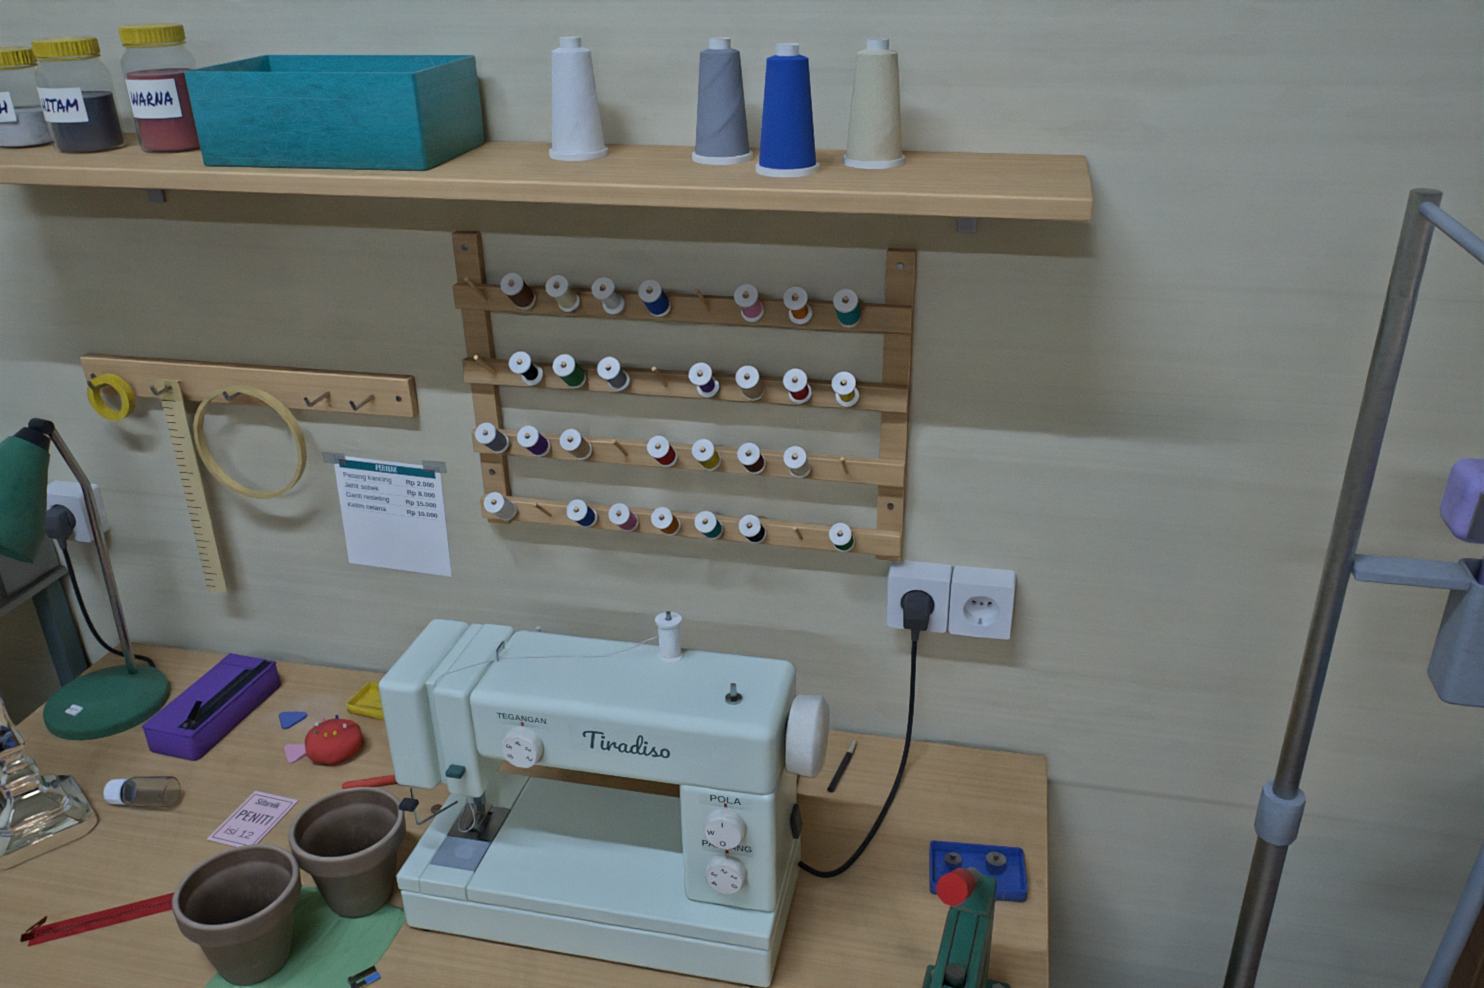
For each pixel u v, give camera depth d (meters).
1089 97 1.133
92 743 1.489
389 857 1.203
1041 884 1.248
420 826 1.343
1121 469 1.289
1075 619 1.381
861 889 1.245
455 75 1.180
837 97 1.185
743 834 1.067
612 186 1.069
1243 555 1.301
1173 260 1.181
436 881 1.164
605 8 1.197
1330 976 1.524
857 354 1.298
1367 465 0.888
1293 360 1.198
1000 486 1.329
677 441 1.395
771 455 1.342
